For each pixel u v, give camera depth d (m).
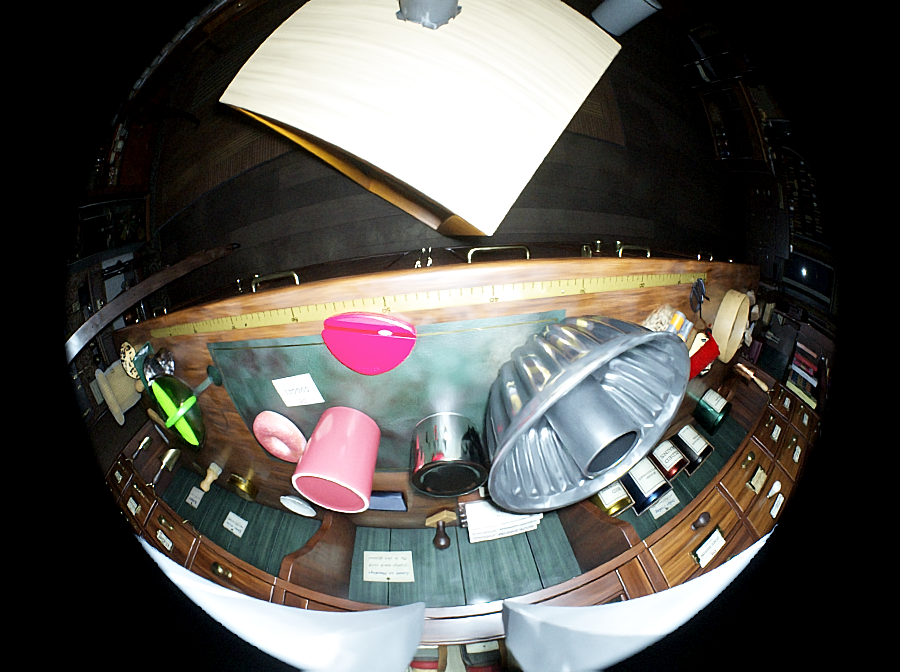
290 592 0.085
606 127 0.902
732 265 0.245
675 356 0.148
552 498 0.190
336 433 0.197
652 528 0.222
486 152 0.179
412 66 0.142
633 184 1.026
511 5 0.107
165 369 0.167
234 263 0.953
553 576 0.214
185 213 0.772
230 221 0.875
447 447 0.202
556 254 0.525
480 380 0.242
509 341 0.230
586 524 0.246
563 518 0.327
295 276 0.321
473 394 0.247
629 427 0.133
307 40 0.105
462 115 0.165
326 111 0.148
